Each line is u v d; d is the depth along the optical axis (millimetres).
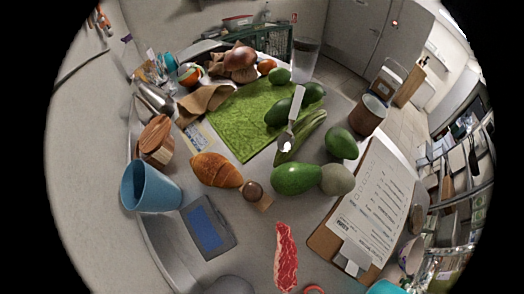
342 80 1883
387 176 231
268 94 340
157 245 137
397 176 229
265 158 261
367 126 252
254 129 287
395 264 131
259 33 943
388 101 1477
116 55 183
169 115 313
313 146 272
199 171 202
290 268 161
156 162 224
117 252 53
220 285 118
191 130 294
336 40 1834
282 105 249
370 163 248
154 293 56
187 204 217
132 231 113
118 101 215
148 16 338
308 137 282
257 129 287
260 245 189
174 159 261
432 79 1098
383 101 1463
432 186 709
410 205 190
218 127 292
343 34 1613
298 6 1169
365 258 153
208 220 192
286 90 348
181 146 276
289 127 242
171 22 572
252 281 156
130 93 319
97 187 75
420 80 960
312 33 1829
